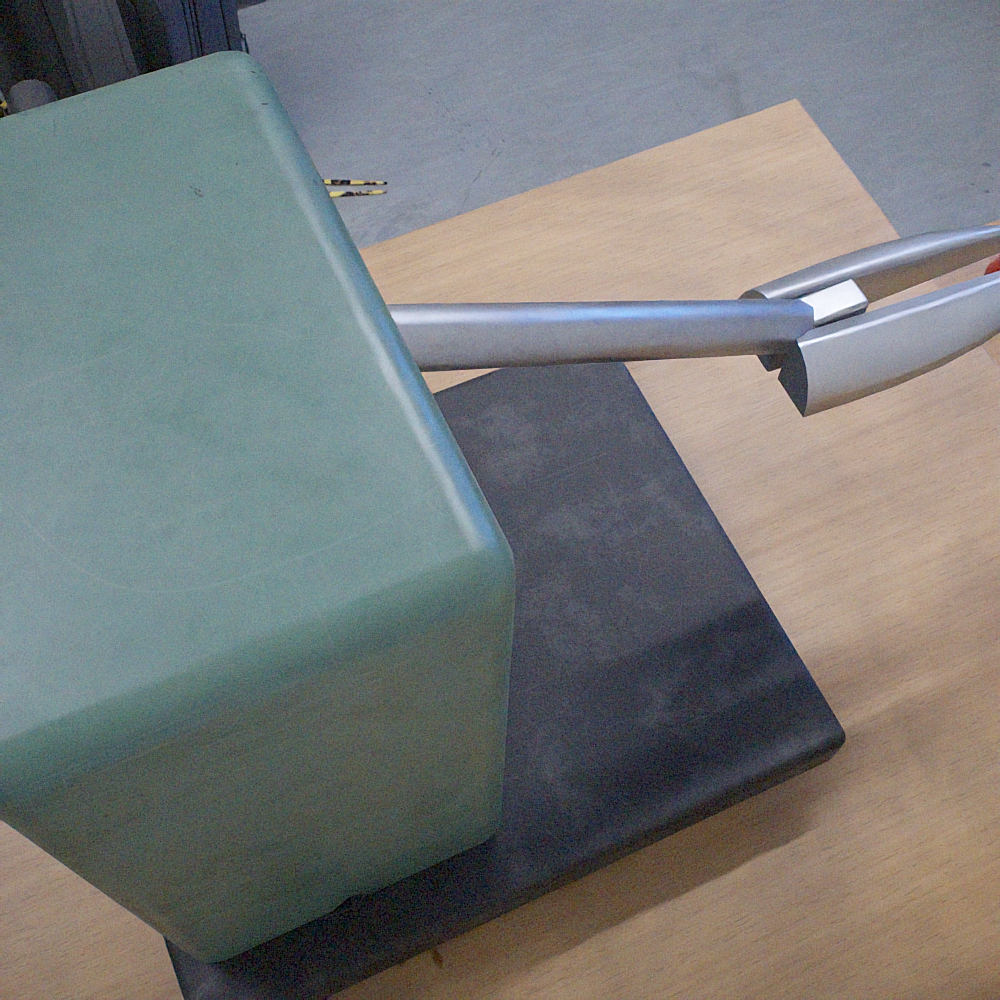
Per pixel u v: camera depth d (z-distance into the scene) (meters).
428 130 1.968
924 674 0.650
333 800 0.401
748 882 0.601
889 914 0.595
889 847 0.610
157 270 0.349
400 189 1.914
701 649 0.606
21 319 0.341
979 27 2.092
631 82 2.022
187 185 0.363
